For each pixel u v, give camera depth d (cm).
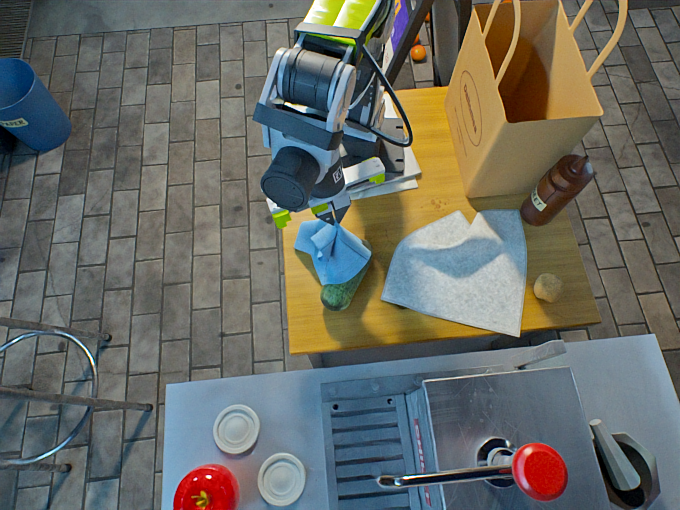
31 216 171.7
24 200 174.1
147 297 159.9
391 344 78.4
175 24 206.8
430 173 90.4
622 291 160.3
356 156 89.7
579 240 167.5
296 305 80.6
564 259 83.6
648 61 198.4
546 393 48.5
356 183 62.0
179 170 179.0
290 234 85.6
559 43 76.5
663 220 170.5
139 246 167.0
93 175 178.2
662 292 160.4
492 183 83.5
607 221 170.4
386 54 113.8
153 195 174.8
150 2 211.9
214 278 162.5
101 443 142.5
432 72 196.6
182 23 207.1
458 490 45.2
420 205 87.8
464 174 87.8
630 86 193.4
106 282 162.1
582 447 46.6
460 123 87.3
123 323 156.6
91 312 158.0
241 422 64.8
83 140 184.1
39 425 144.5
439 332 78.8
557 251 84.2
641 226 169.7
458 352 120.9
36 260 165.1
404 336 78.5
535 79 85.7
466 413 47.8
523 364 64.3
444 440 46.9
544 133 69.8
